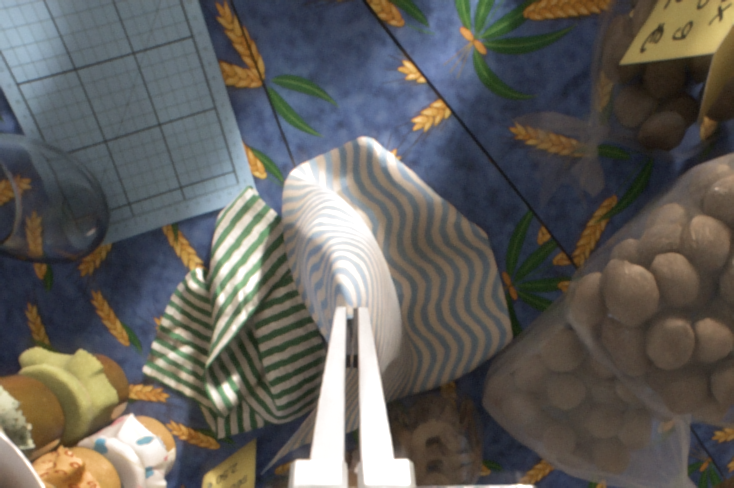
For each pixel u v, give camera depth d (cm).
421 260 44.6
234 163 40.6
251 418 48.6
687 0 30.1
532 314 47.0
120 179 40.6
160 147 39.8
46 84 37.7
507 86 39.1
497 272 45.1
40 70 37.3
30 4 35.8
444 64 38.4
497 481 53.7
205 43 37.0
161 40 36.8
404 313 46.3
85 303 44.9
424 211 41.7
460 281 45.5
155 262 43.8
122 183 40.8
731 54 30.5
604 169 41.9
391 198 41.8
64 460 35.0
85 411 40.6
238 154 40.3
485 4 36.8
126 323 45.8
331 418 15.7
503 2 36.7
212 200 41.7
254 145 40.3
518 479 53.7
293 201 37.8
